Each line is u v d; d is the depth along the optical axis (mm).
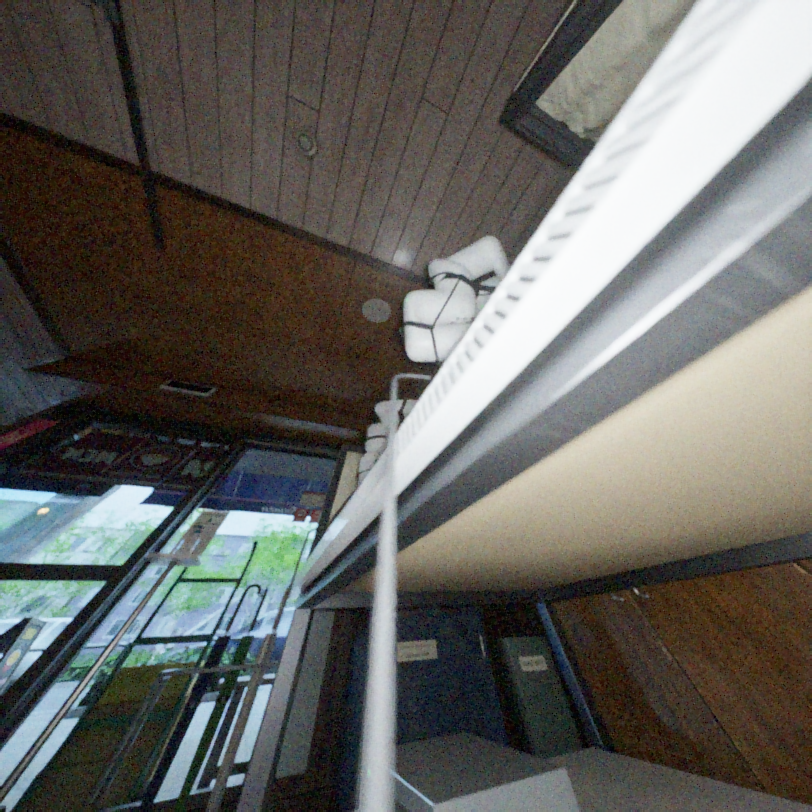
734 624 705
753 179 87
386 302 1744
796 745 573
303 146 1156
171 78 1024
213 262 1512
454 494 216
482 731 999
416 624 1222
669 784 560
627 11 350
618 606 947
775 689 619
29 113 1070
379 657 73
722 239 89
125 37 949
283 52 994
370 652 1083
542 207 1401
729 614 719
